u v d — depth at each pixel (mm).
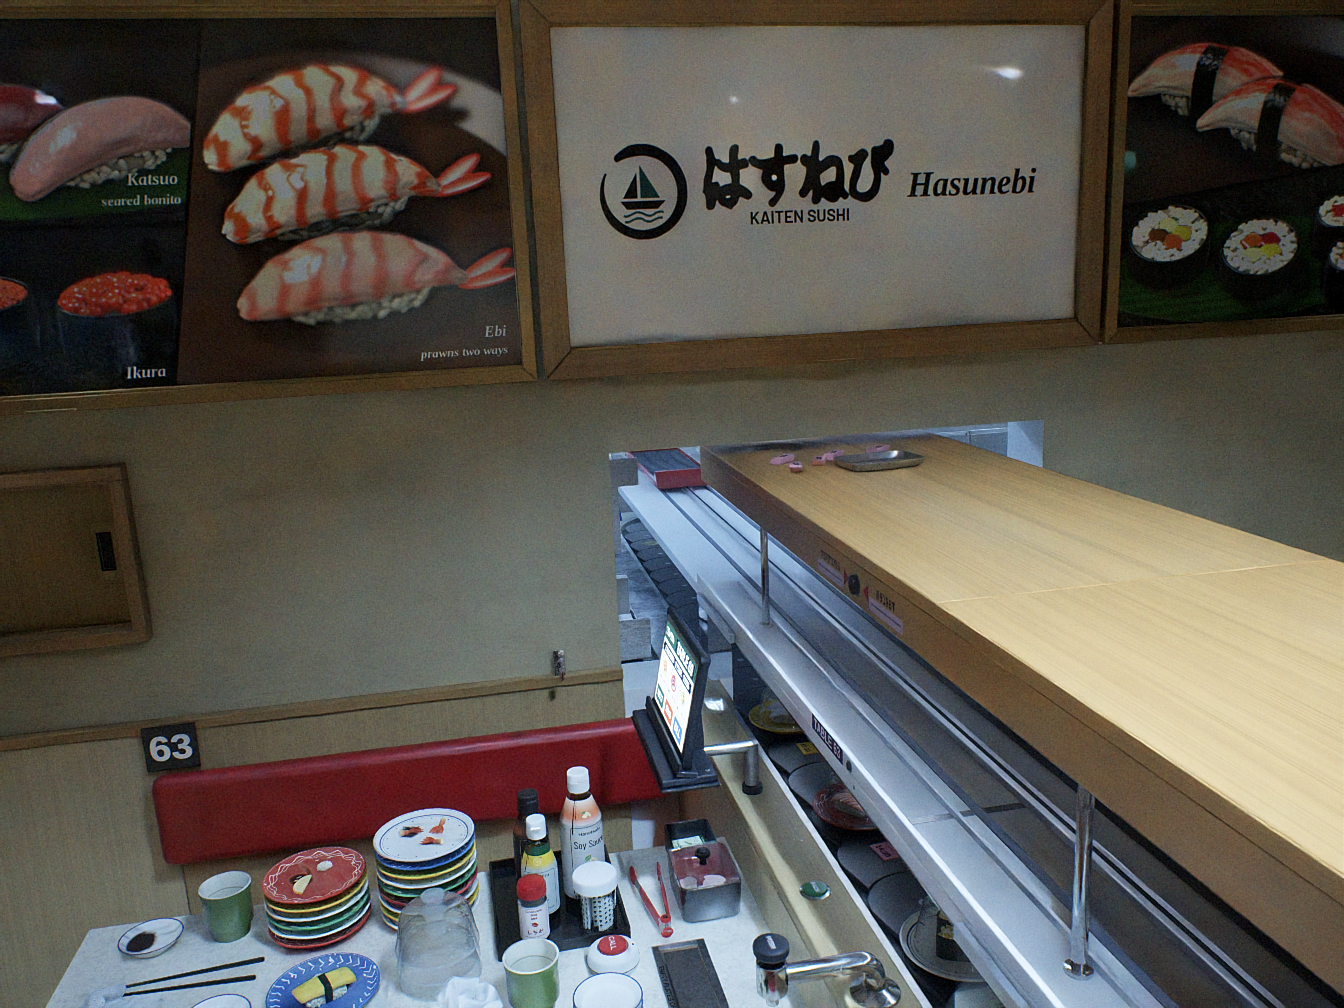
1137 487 2309
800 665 1685
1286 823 679
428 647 2074
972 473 1824
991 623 1075
